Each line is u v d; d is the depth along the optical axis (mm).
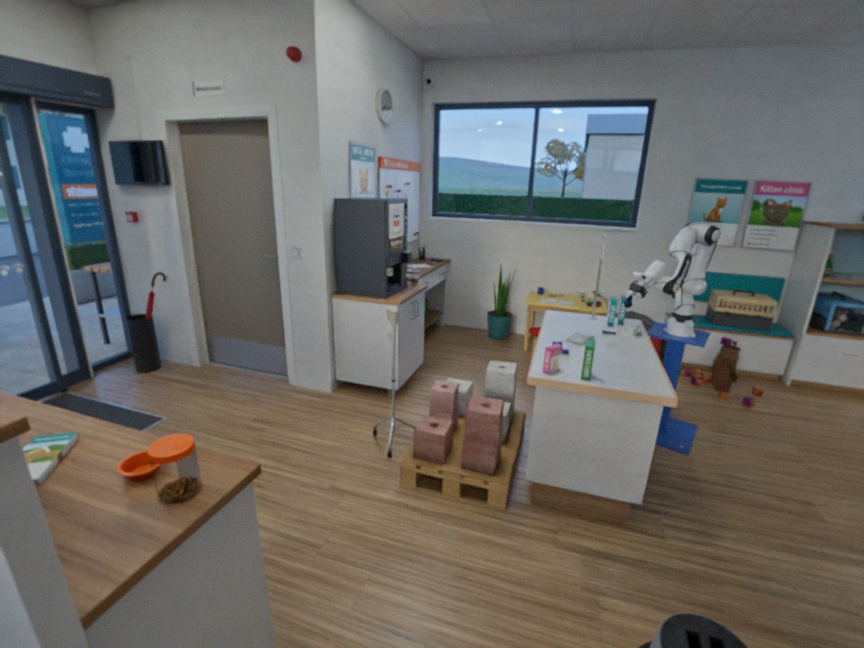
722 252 4065
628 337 2575
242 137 3152
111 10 3073
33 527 610
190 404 3162
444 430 2328
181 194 3413
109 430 1225
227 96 2974
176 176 3349
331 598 1708
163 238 3523
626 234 4287
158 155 3217
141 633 821
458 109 4551
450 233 4850
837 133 3540
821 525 2137
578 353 2301
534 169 4483
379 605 1686
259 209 3280
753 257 3995
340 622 1613
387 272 3085
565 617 1655
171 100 3127
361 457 2615
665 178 4043
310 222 3048
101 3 3051
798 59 3486
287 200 3057
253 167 3193
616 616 1661
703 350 3948
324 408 3171
